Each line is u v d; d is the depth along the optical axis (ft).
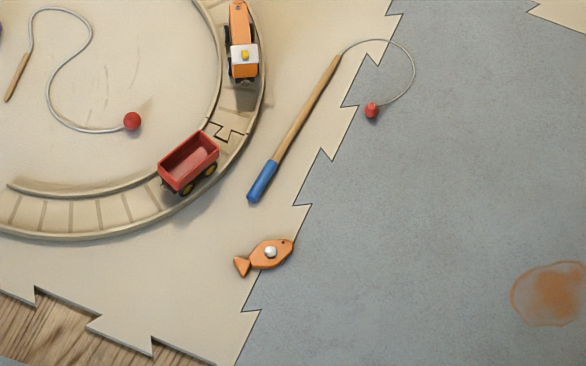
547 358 6.291
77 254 6.453
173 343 6.273
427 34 7.039
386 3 7.115
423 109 6.845
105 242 6.484
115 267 6.429
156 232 6.513
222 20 7.019
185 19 7.039
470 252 6.512
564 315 6.385
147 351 6.254
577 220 6.601
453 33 7.046
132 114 6.708
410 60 6.968
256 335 6.301
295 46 6.986
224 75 6.877
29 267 6.418
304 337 6.303
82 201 6.552
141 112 6.794
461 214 6.598
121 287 6.386
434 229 6.559
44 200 6.549
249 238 6.513
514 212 6.610
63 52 6.933
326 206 6.597
